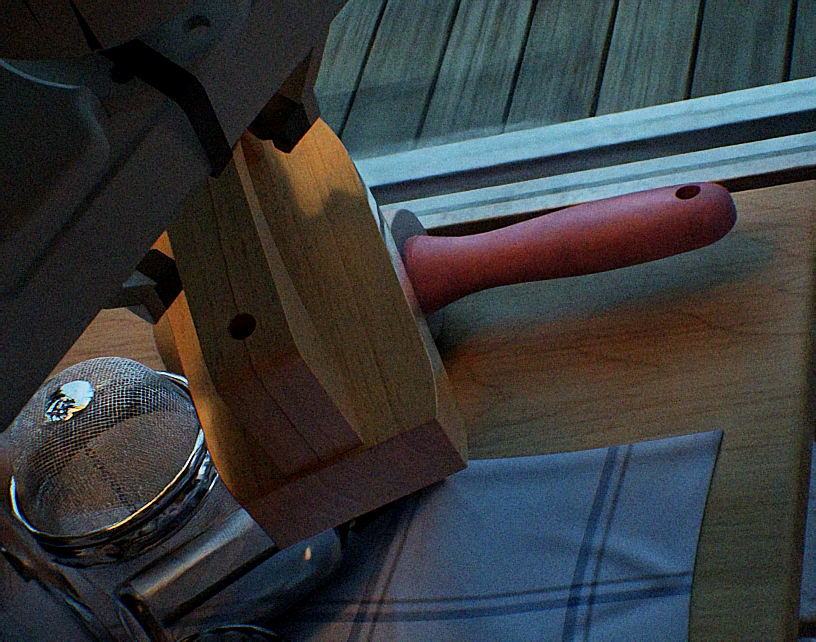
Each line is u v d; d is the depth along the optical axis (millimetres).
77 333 480
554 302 732
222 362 489
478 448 693
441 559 661
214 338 493
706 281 708
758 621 593
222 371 489
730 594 604
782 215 716
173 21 442
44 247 452
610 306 718
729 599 603
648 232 687
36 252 451
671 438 659
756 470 636
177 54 438
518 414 697
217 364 490
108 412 651
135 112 456
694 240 686
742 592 603
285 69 501
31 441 656
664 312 705
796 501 624
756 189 733
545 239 703
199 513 726
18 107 428
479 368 723
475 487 679
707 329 690
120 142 457
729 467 641
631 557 629
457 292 720
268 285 496
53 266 455
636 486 650
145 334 819
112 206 464
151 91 436
